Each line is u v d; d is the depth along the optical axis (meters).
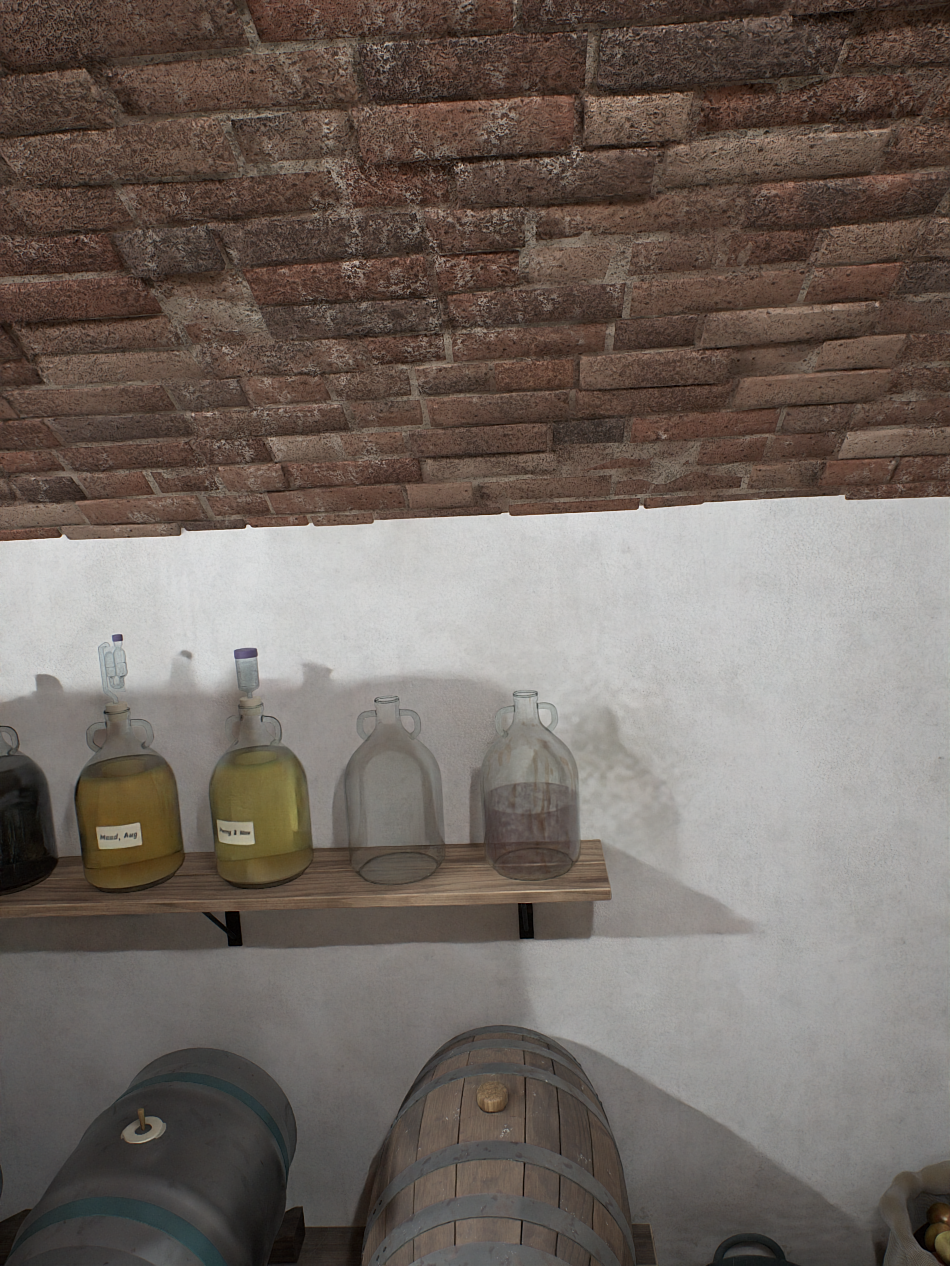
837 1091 1.750
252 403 1.338
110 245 1.043
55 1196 1.354
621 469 1.500
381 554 1.619
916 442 1.439
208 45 0.797
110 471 1.489
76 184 0.958
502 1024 1.760
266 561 1.631
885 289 1.149
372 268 1.082
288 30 0.787
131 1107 1.521
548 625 1.626
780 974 1.716
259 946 1.756
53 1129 1.845
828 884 1.682
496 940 1.732
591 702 1.646
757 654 1.618
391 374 1.279
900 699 1.619
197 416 1.354
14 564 1.654
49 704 1.695
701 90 0.862
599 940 1.722
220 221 1.016
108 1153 1.409
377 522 1.610
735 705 1.635
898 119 0.903
